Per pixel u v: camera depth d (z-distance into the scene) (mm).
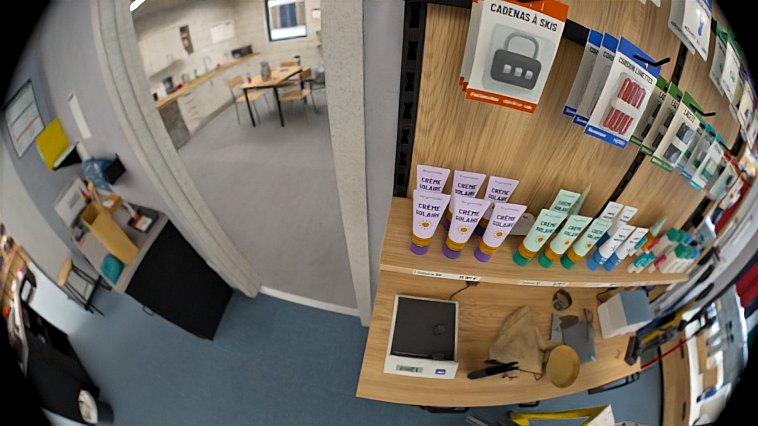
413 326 601
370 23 304
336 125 446
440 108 353
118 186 859
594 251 371
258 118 3420
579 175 377
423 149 416
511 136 361
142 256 758
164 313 877
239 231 1973
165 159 708
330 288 1655
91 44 220
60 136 528
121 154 634
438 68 306
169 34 2140
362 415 1064
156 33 1869
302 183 2439
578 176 380
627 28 151
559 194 346
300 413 1038
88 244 705
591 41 169
